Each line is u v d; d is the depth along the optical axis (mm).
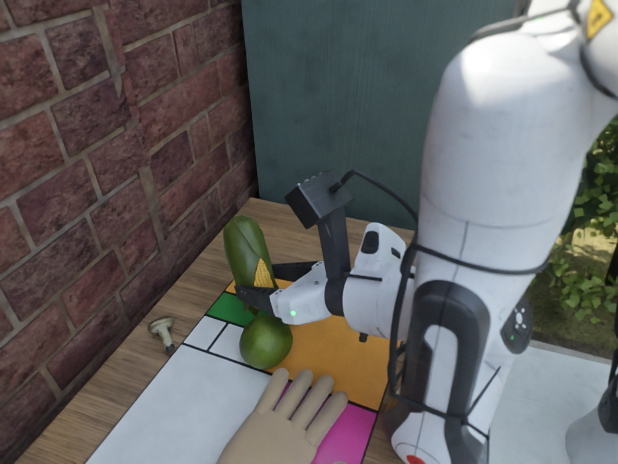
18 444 617
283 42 828
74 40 554
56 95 550
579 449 647
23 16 494
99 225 654
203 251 867
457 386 397
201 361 674
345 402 603
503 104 287
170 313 747
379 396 630
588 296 1765
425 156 357
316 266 652
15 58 493
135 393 635
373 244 551
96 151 620
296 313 570
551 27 298
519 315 457
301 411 584
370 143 884
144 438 586
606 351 1754
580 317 1756
